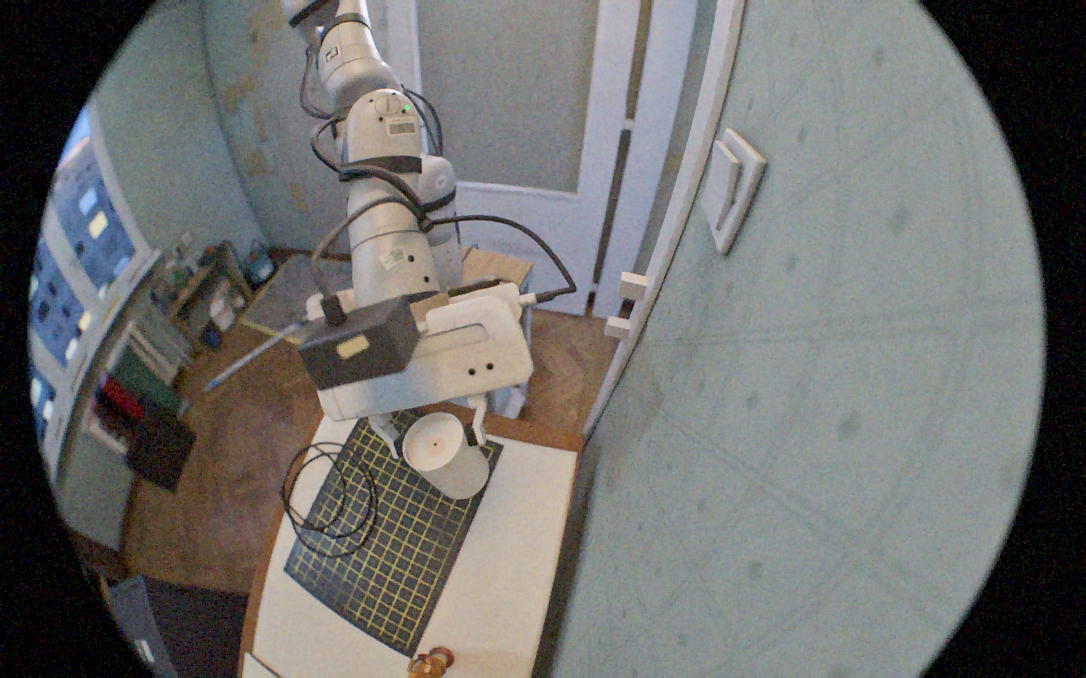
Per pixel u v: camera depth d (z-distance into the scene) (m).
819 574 0.057
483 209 1.408
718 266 0.222
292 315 1.768
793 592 0.064
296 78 0.985
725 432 0.166
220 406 1.302
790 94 0.105
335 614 0.340
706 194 0.227
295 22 0.174
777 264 0.137
